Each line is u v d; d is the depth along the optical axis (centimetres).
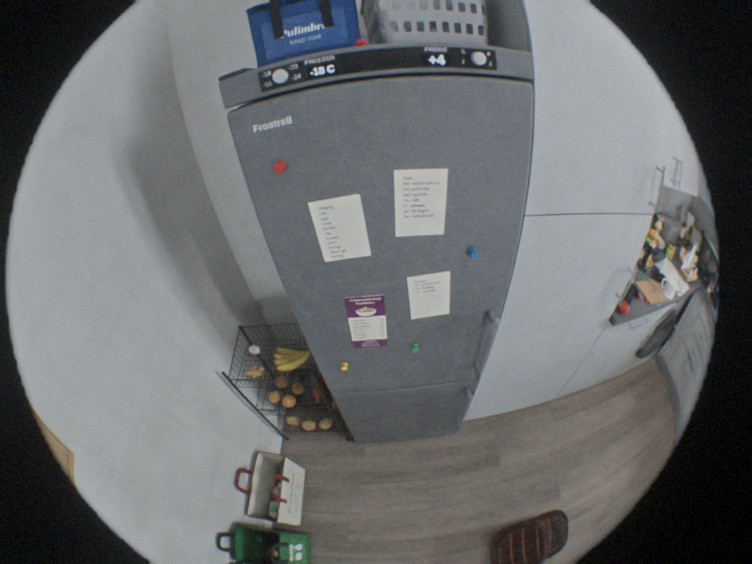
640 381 126.2
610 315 85.6
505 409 131.9
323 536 104.0
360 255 63.0
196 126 94.7
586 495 84.9
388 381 97.5
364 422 123.0
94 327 49.7
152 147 74.6
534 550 69.7
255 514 97.6
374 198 54.5
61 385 32.4
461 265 64.9
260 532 93.9
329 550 96.6
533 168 52.6
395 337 81.3
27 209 23.4
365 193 53.9
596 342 97.1
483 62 35.7
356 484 129.1
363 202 55.1
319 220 57.4
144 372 66.6
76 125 36.1
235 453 105.5
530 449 124.5
